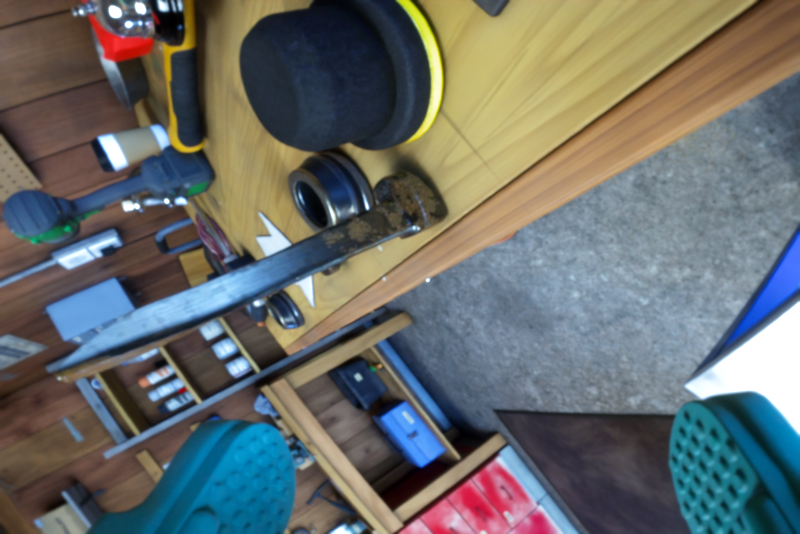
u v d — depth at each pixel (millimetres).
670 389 1276
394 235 190
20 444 2040
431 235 221
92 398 2241
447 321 2184
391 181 192
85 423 2214
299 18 131
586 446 1814
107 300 1433
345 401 2788
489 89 142
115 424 2240
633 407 1455
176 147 430
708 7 78
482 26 128
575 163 133
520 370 1909
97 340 131
